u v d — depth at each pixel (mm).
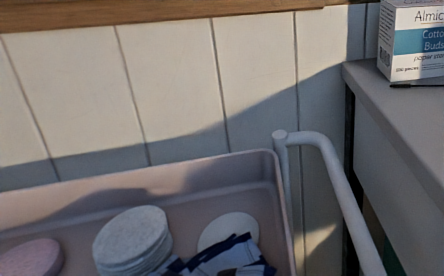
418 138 270
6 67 308
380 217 369
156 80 357
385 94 339
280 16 375
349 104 421
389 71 365
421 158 247
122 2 310
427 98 332
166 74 358
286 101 419
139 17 320
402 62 359
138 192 327
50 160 356
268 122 422
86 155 363
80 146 357
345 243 521
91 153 364
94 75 335
